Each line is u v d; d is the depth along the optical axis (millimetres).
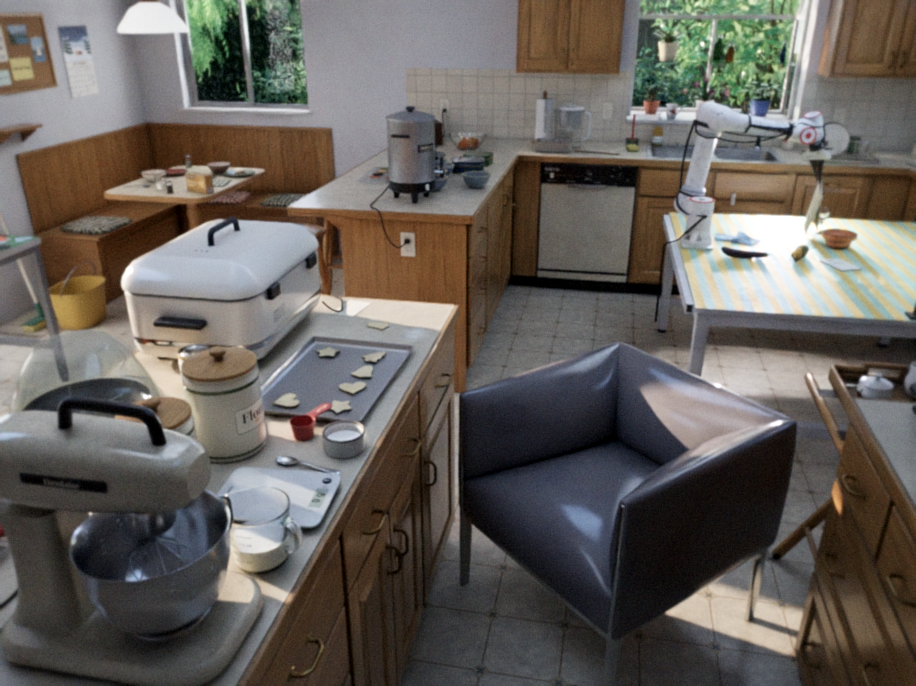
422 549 2203
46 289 3742
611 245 4953
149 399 1383
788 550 2649
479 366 4106
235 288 1847
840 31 4485
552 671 2224
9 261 3496
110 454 980
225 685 1057
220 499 1140
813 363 4137
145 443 1001
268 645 1128
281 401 1800
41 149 4810
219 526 1162
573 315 4781
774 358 4196
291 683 1247
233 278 1852
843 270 3330
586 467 2298
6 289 4662
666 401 2337
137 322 1934
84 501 1001
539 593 2519
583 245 4990
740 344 4370
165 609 1017
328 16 5316
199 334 1909
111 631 1104
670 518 1877
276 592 1225
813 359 4184
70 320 4524
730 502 2025
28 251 3606
